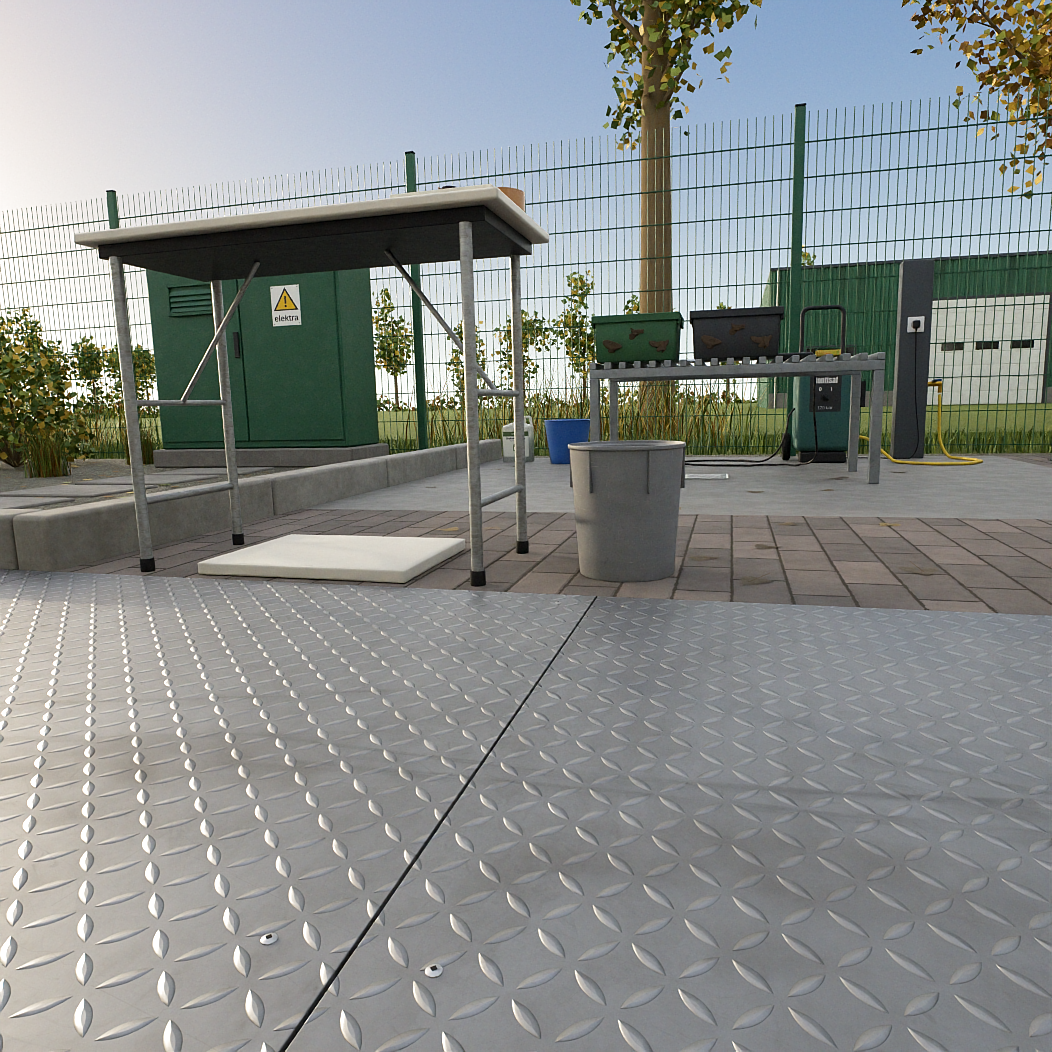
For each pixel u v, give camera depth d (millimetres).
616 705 876
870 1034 412
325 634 1182
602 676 970
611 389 3813
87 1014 438
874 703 862
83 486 3670
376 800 676
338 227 1437
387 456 3516
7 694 955
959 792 663
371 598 1400
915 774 697
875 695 885
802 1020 423
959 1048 401
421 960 477
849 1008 430
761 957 472
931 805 643
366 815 651
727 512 2365
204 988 457
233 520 1989
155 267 1708
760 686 923
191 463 4912
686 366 3185
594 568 1501
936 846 584
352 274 4646
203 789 702
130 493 3397
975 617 1184
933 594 1328
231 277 1863
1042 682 909
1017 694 875
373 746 785
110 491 3391
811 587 1400
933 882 540
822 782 687
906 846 585
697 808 649
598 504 1461
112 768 748
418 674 994
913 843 589
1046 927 490
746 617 1217
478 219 1363
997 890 529
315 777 721
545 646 1097
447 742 790
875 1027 416
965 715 822
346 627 1217
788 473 3558
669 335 3173
